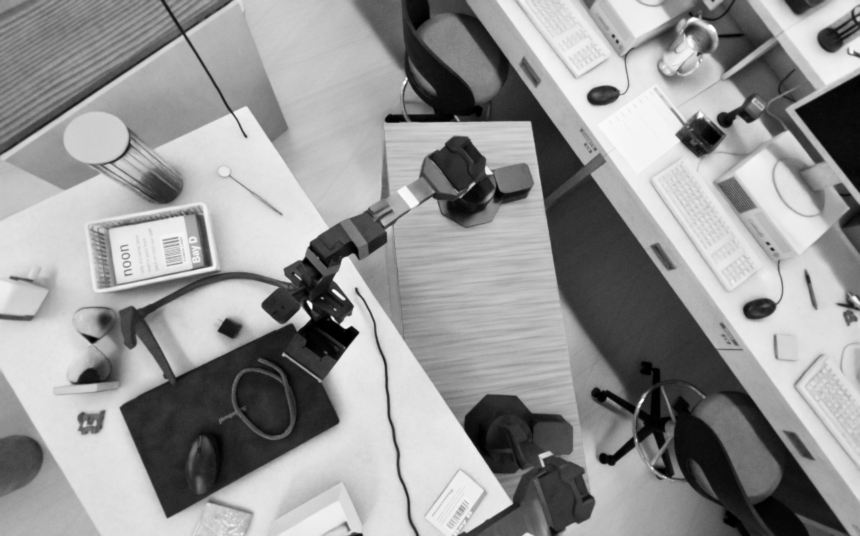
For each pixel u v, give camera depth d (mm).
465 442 977
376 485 925
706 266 1305
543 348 1185
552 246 2099
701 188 1323
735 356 1362
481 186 1058
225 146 1006
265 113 1734
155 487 826
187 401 864
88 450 841
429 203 1206
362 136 2027
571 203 2165
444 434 972
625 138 1341
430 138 1245
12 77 1058
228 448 862
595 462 1930
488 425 1048
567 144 2228
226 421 870
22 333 859
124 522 830
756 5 1236
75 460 834
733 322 1284
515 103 2218
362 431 941
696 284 1312
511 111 2204
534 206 1265
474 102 1482
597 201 2195
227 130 1015
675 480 1700
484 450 1094
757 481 1416
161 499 824
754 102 1265
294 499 891
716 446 1284
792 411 1271
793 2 1218
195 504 857
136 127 1277
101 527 821
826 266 1390
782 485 1693
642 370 2025
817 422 1271
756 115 1258
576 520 676
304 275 704
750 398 1493
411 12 1440
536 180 1283
